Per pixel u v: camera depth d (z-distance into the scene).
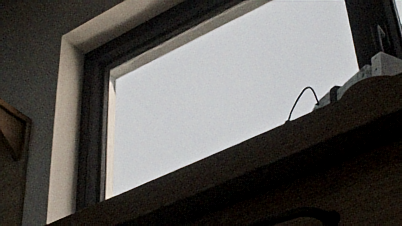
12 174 2.201
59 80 2.328
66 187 2.169
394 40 1.790
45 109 2.289
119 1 2.335
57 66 2.359
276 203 0.941
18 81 2.444
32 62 2.449
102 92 2.379
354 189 0.887
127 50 2.403
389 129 0.882
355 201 0.879
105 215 1.039
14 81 2.457
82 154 2.259
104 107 2.357
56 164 2.170
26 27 2.571
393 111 0.858
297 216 0.868
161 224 1.021
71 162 2.229
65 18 2.461
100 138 2.281
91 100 2.357
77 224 1.062
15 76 2.468
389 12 1.843
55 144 2.200
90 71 2.428
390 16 1.836
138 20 2.385
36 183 2.149
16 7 2.674
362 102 0.887
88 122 2.317
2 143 2.301
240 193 0.971
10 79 2.477
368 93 0.888
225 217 0.975
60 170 2.175
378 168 0.882
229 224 0.966
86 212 1.063
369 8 1.874
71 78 2.382
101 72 2.426
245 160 0.946
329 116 0.905
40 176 2.154
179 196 0.979
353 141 0.897
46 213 2.065
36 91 2.360
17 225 2.086
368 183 0.880
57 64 2.364
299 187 0.933
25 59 2.481
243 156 0.951
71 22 2.430
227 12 2.372
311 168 0.935
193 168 0.988
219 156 0.973
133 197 1.025
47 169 2.151
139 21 2.388
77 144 2.284
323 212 0.872
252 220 0.949
